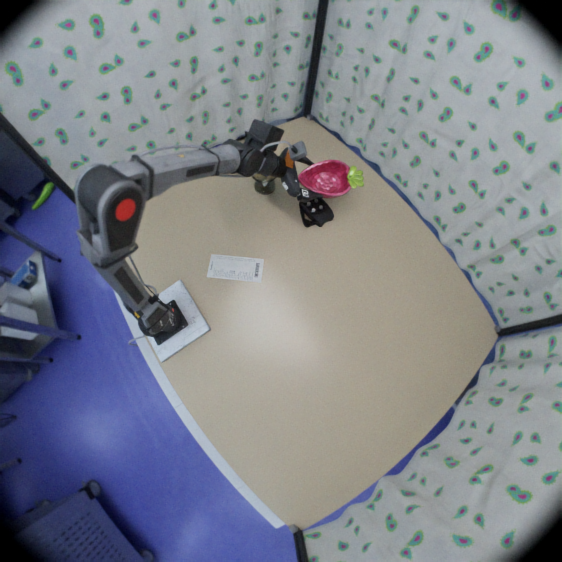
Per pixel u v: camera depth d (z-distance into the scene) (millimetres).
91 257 236
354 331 586
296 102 770
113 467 1013
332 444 497
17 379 903
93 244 258
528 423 260
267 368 554
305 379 548
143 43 310
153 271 619
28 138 297
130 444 1082
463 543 159
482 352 567
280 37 490
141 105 458
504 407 353
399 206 713
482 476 254
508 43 176
